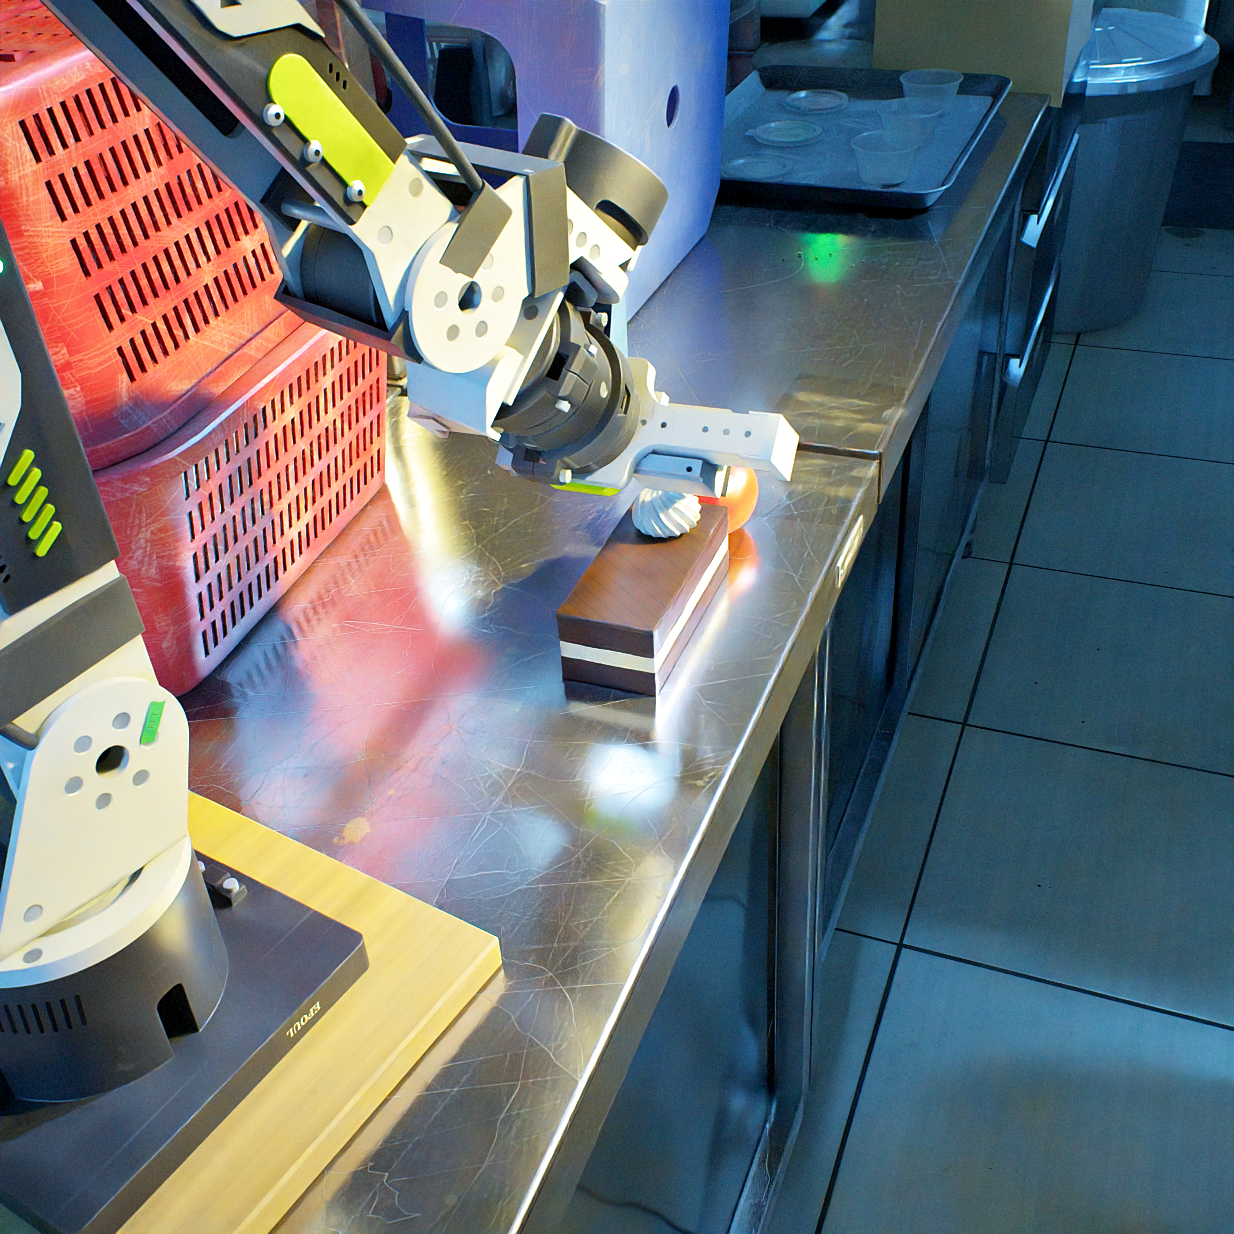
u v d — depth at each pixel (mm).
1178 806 1735
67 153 593
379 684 722
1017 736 1855
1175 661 1962
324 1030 528
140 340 634
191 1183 480
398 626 762
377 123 444
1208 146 3610
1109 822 1720
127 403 628
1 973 453
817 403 941
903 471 1498
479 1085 524
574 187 547
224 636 738
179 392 658
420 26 1241
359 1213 485
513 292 515
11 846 439
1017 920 1604
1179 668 1949
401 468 902
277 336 703
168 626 690
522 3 893
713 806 636
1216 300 2889
